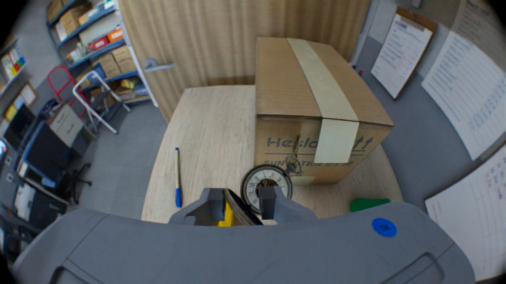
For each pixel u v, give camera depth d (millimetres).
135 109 1776
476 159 100
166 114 741
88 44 1041
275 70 209
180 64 519
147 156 1367
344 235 50
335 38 437
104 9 675
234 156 359
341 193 313
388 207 62
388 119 166
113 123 1630
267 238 51
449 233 130
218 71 565
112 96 1618
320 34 432
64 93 1025
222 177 328
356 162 240
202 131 398
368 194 310
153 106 1798
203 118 425
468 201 104
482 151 84
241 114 437
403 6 182
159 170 329
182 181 318
